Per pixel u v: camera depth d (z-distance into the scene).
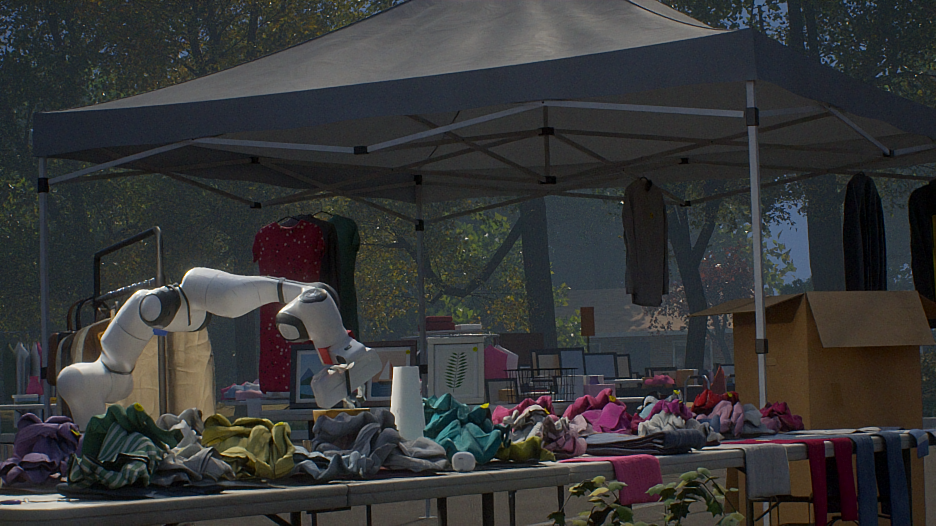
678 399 6.817
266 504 4.291
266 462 4.460
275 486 4.460
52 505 3.902
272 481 4.519
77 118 9.749
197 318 5.313
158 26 47.334
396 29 10.159
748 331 8.868
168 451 4.710
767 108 11.469
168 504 4.056
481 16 10.010
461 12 10.139
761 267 8.105
